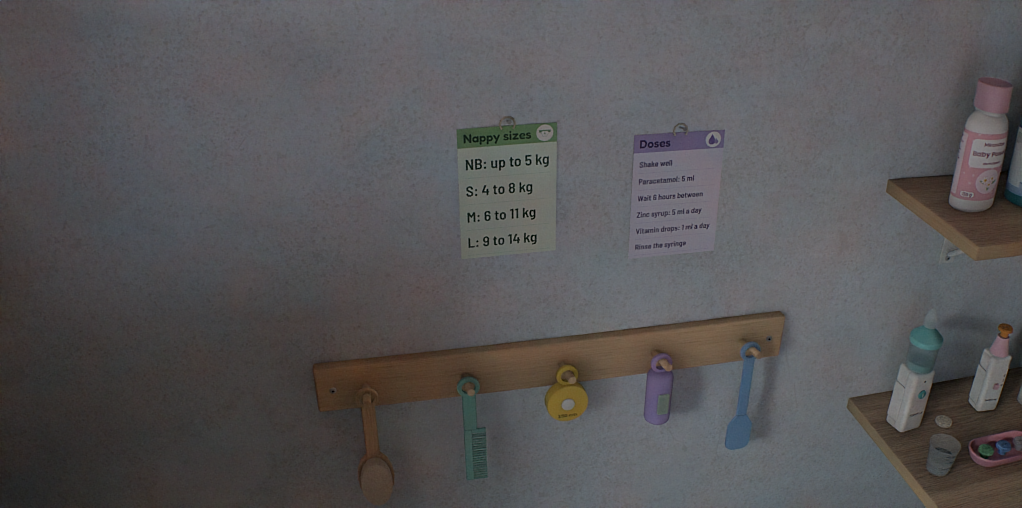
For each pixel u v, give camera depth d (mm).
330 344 1000
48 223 867
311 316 979
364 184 918
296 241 933
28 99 803
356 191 920
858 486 1296
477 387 1011
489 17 860
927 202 979
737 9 903
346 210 927
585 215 985
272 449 1054
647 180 975
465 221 955
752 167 996
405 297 990
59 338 930
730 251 1044
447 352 1025
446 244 969
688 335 1071
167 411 1001
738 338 1089
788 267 1072
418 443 1090
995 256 892
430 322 1011
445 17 851
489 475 1137
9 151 823
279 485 1082
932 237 1097
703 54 920
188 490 1060
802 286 1091
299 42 835
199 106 844
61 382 956
